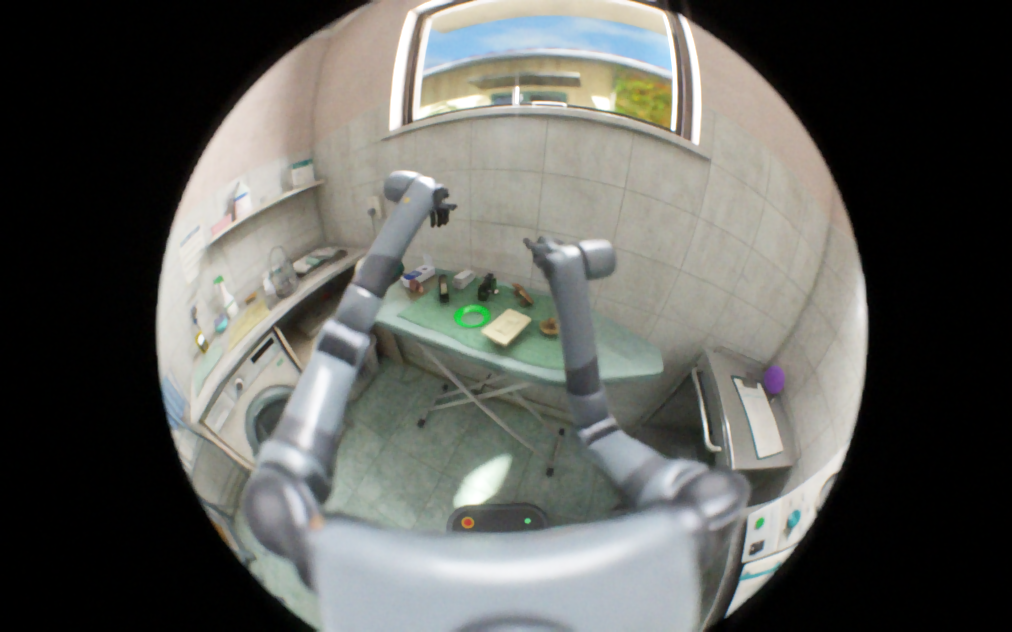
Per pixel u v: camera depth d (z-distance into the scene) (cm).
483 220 71.6
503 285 75.4
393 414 121.4
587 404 37.0
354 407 119.6
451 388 141.5
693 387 79.6
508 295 70.8
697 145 29.0
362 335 30.6
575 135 44.4
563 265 33.0
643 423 91.7
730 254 44.1
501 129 49.1
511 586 6.2
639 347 55.9
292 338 84.4
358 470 89.1
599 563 7.1
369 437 106.4
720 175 32.0
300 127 44.4
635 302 69.8
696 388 51.3
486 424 124.0
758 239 35.0
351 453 95.6
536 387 118.4
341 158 67.1
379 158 64.5
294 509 7.3
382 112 49.1
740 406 39.3
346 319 29.6
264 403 47.5
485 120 48.0
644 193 47.8
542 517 66.8
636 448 26.7
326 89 34.0
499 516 66.7
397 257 34.7
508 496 92.3
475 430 120.5
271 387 54.8
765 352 51.8
